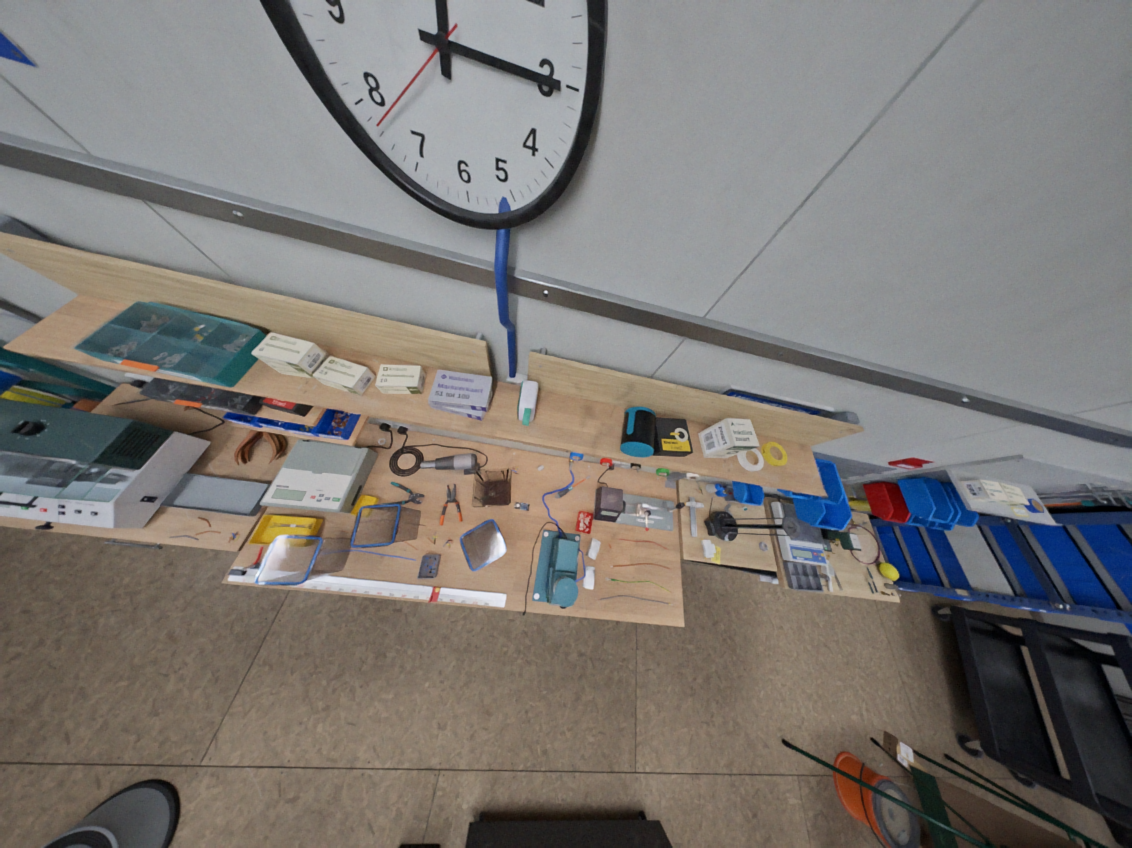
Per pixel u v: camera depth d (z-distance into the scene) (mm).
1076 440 716
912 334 475
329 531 1126
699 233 368
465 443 1403
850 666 2141
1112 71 219
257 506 1133
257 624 1572
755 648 2057
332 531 1128
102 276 522
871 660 2194
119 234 489
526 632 1813
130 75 294
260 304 540
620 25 228
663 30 228
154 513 1075
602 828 1395
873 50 224
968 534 1420
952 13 206
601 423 709
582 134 261
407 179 321
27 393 1265
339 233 411
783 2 210
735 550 1452
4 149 360
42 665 1356
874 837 1724
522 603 1155
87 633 1429
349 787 1387
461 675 1656
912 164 282
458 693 1619
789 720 1902
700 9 217
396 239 422
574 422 694
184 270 552
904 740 1995
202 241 481
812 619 2239
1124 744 1763
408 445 1340
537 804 1493
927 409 672
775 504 1579
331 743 1438
